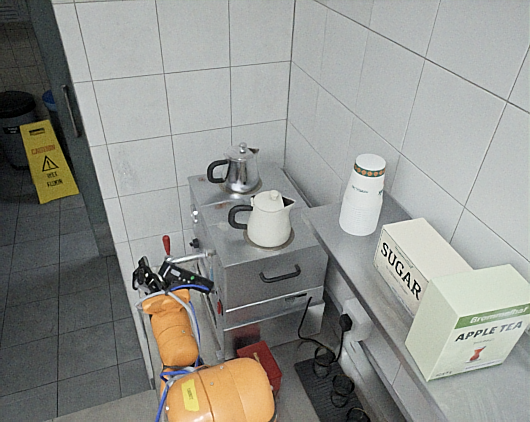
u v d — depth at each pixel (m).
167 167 1.439
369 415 1.182
